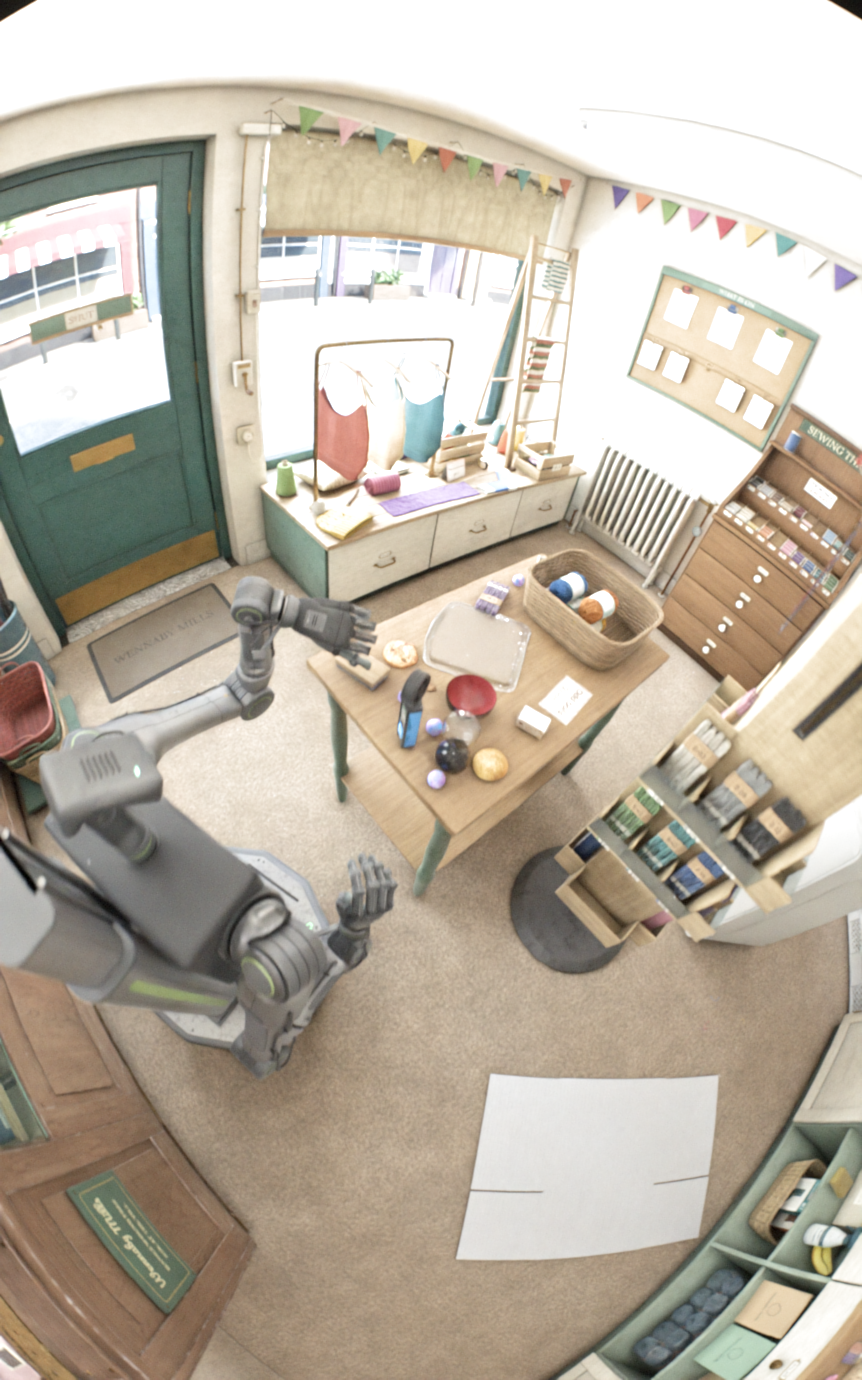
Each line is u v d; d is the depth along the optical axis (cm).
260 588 82.1
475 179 135.8
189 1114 102.4
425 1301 74.9
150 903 58.3
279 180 100.3
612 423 249.2
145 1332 23.5
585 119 69.3
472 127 105.9
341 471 191.5
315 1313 67.5
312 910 123.8
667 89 37.2
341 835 164.5
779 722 62.5
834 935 160.7
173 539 211.4
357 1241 86.8
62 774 44.3
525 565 147.3
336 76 56.7
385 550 212.2
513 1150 109.3
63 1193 40.7
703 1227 89.4
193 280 122.5
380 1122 111.7
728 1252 70.5
